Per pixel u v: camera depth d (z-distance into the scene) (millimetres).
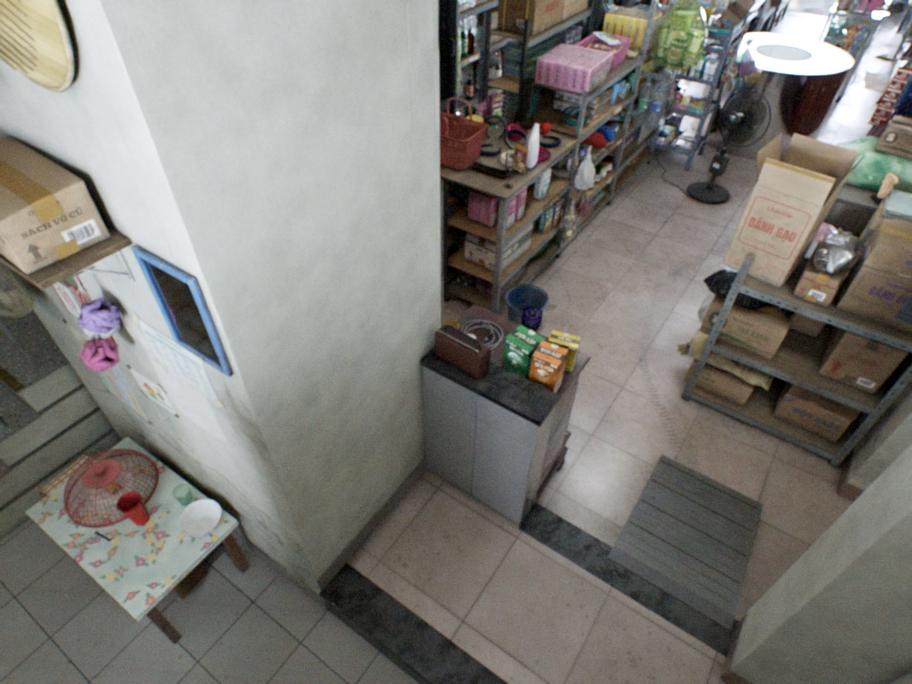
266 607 2572
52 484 2762
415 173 1749
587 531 2847
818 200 2490
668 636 2308
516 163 3450
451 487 2794
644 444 3232
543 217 4081
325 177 1434
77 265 1280
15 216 1182
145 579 2237
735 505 2916
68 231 1275
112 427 3061
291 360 1621
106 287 1692
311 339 1658
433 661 2234
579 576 2481
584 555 2549
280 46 1172
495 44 5468
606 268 4434
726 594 2448
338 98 1362
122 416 2724
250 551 2760
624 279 4335
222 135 1145
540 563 2521
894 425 2666
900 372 2961
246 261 1332
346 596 2411
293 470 1865
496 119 3958
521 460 2327
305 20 1196
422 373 2379
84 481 2408
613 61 3940
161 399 2089
